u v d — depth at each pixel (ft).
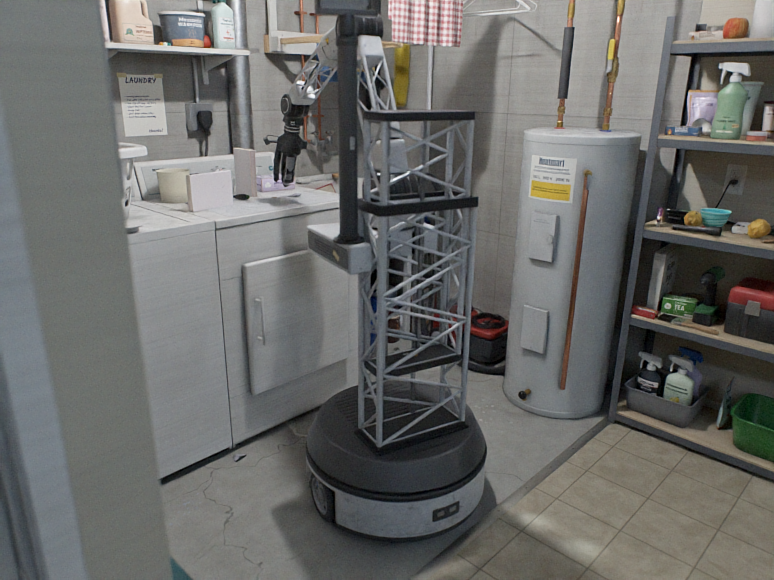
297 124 7.283
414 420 6.180
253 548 6.144
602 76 8.637
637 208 8.715
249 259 7.229
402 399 6.508
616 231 7.857
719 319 7.861
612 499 6.941
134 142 8.568
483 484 6.680
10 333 2.654
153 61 8.499
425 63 10.732
